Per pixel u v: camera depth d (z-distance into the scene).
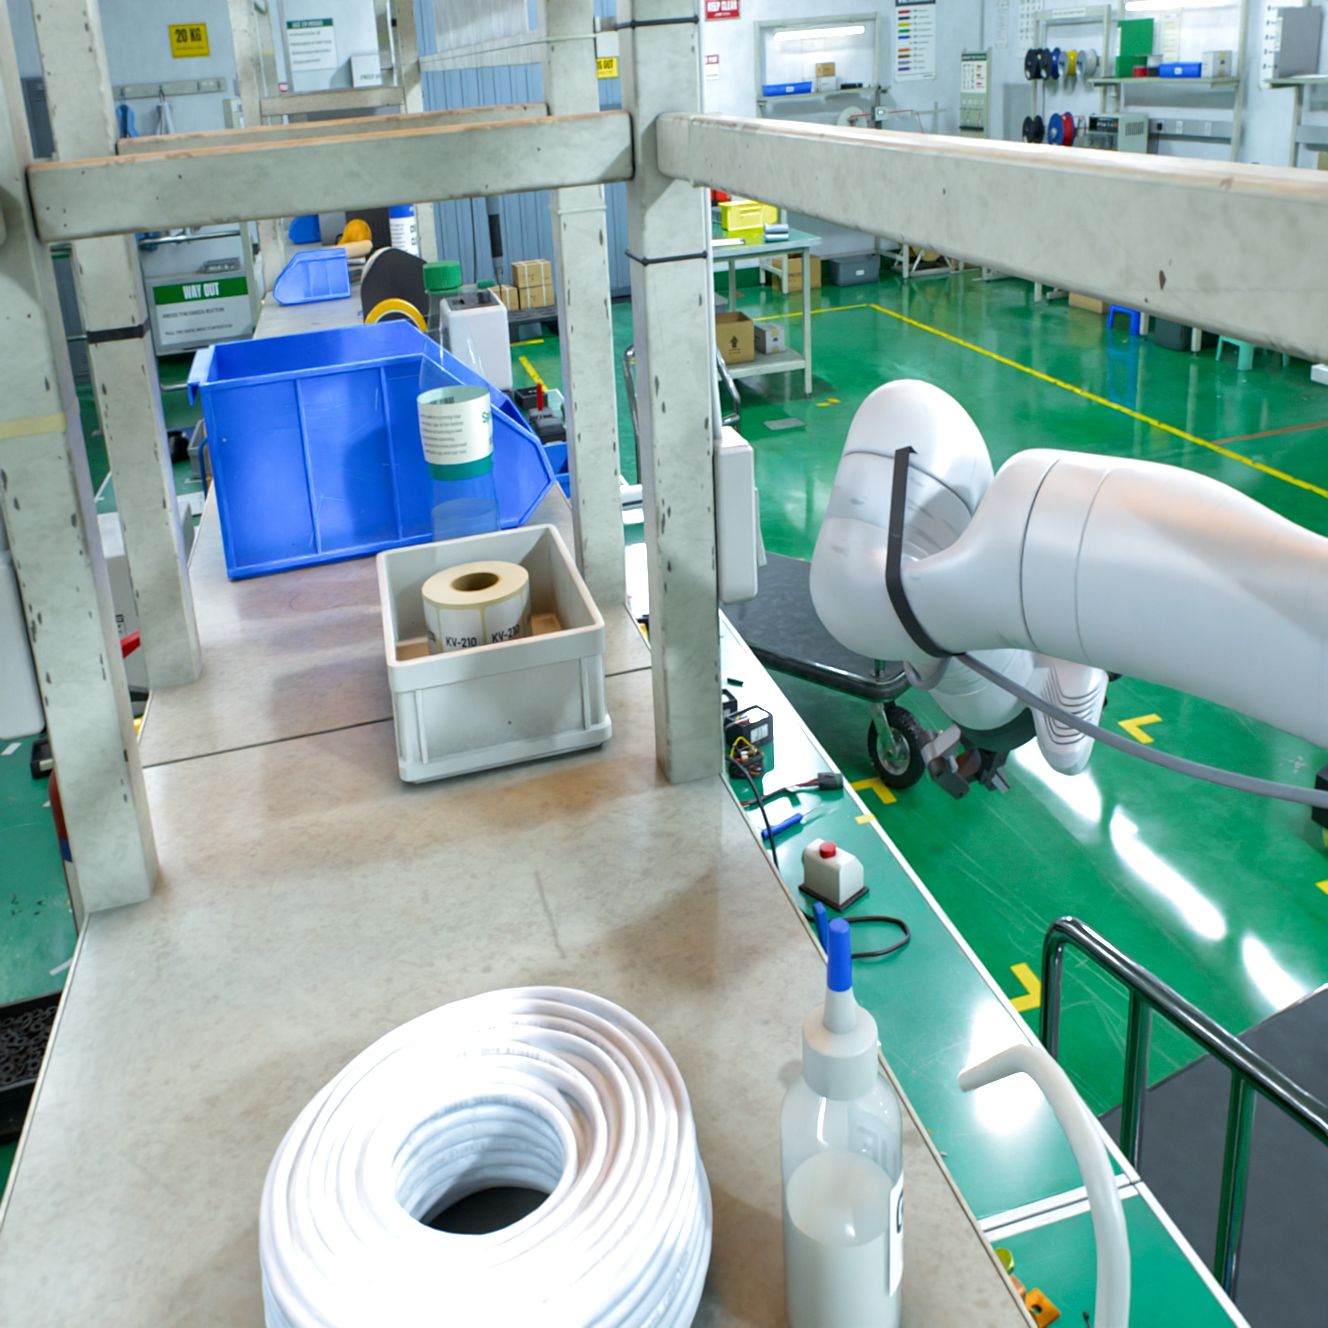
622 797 0.816
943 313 10.129
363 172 0.686
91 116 0.900
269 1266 0.434
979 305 10.312
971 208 0.365
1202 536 0.475
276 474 1.211
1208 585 0.470
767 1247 0.503
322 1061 0.617
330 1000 0.657
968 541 0.550
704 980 0.650
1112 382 7.846
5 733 0.701
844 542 0.592
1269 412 7.027
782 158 0.515
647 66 0.705
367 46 10.486
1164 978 2.980
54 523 0.683
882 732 3.759
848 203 0.453
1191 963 3.020
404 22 2.850
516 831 0.789
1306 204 0.238
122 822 0.735
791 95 11.216
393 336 1.395
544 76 0.996
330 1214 0.449
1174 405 7.290
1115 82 9.432
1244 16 8.351
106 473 7.667
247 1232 0.528
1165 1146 2.089
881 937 1.652
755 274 11.868
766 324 8.291
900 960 1.608
